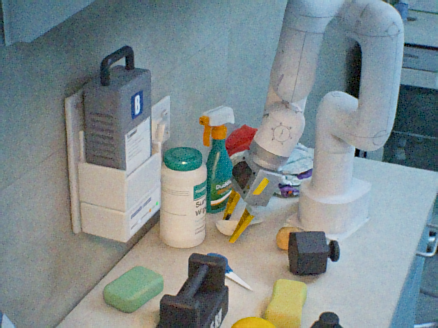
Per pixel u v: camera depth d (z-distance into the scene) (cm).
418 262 181.1
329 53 282.3
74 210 130.4
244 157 155.0
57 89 120.5
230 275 146.9
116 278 145.9
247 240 158.9
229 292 142.9
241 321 124.6
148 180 133.6
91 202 129.6
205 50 173.0
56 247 129.2
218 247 156.3
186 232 153.6
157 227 162.5
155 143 135.1
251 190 150.8
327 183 158.5
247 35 196.8
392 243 159.3
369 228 164.3
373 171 188.0
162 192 152.0
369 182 182.9
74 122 124.5
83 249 138.0
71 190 128.9
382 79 139.5
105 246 145.7
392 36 136.7
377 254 155.5
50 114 120.0
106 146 125.2
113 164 126.1
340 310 138.9
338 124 149.6
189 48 164.6
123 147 124.8
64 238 131.1
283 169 174.5
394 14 136.6
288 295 136.0
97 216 130.2
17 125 112.6
